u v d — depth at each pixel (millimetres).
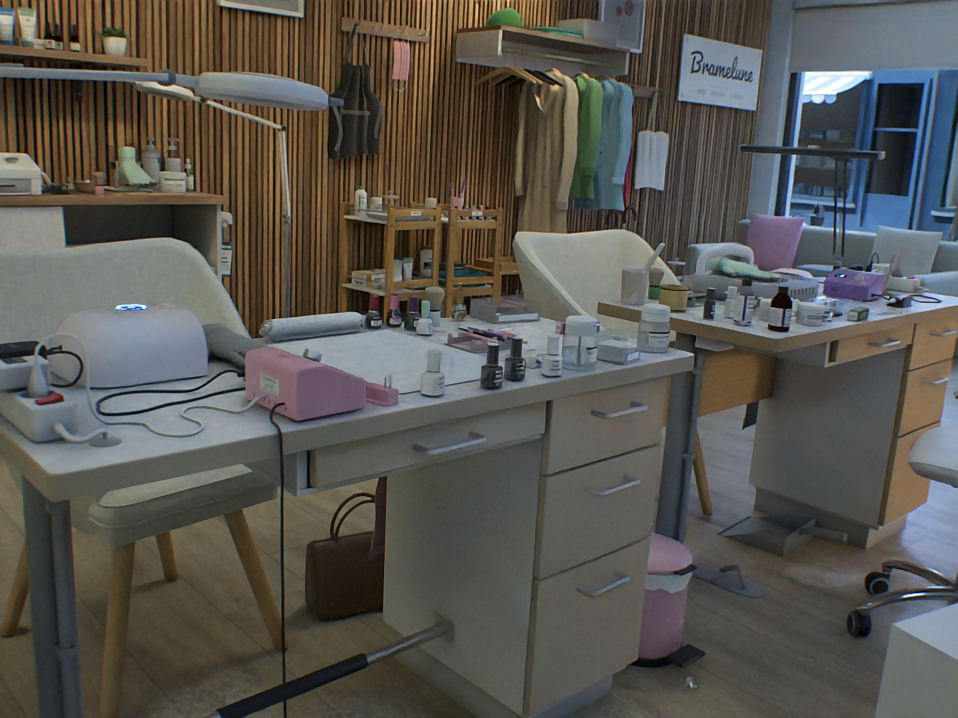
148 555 2462
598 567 1738
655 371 1682
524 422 1512
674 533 2312
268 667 1972
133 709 1797
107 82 3532
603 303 2317
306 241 4287
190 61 3736
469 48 4565
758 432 2959
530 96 4855
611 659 1834
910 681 1528
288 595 2291
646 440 1759
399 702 1874
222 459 1109
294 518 2761
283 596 1198
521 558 1651
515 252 2808
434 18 4520
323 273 4383
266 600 1994
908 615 2349
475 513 1734
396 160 4538
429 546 1855
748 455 3587
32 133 3385
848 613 2253
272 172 4095
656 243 6107
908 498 2772
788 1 6382
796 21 6338
